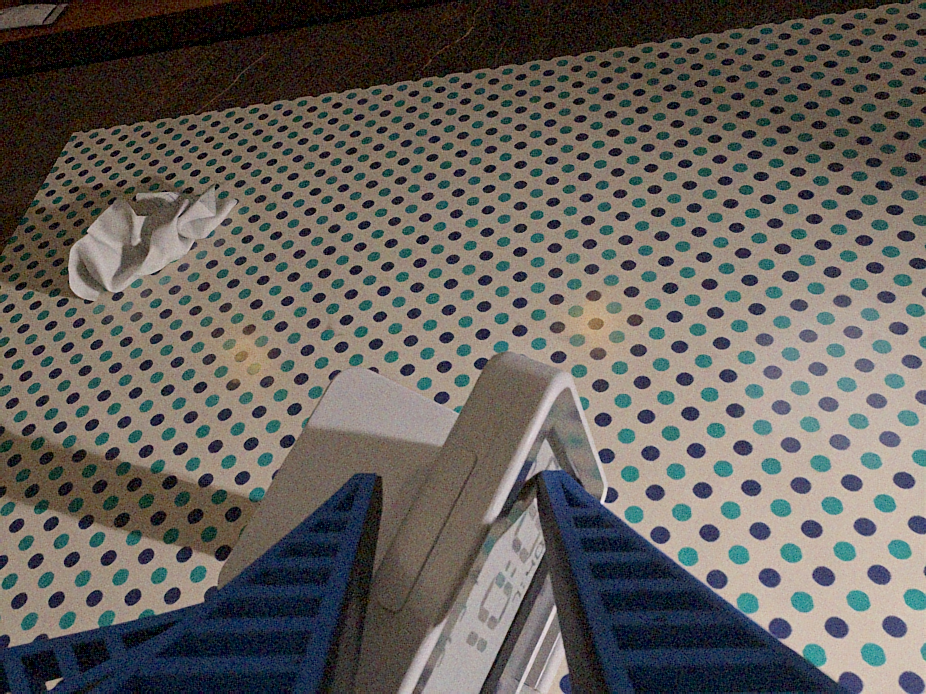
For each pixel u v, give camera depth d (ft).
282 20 3.575
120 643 0.474
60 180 2.425
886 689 1.115
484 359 1.639
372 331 1.755
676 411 1.468
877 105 1.884
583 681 0.305
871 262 1.593
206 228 2.073
